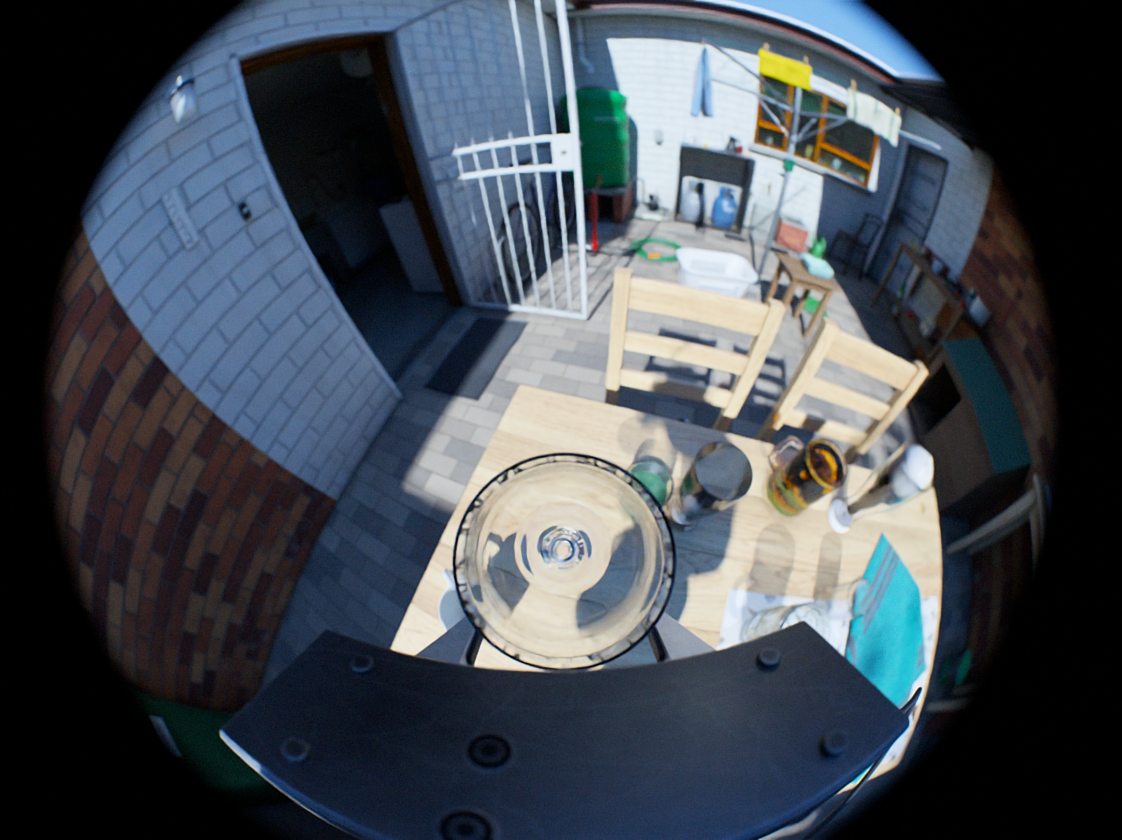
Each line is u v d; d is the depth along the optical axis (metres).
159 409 0.403
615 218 2.889
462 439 1.463
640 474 0.461
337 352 1.168
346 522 1.234
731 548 0.415
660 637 0.085
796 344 1.621
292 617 0.917
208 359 0.581
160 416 0.408
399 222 1.829
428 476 1.356
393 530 1.203
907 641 0.172
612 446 0.557
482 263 2.088
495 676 0.050
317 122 1.826
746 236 2.690
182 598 0.390
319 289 0.983
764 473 0.480
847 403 0.545
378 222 3.100
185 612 0.380
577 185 1.169
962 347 0.620
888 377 0.434
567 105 2.007
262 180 0.534
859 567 0.324
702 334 1.736
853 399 0.528
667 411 1.432
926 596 0.207
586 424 0.592
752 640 0.050
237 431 0.743
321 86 1.294
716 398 0.732
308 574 1.064
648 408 1.455
